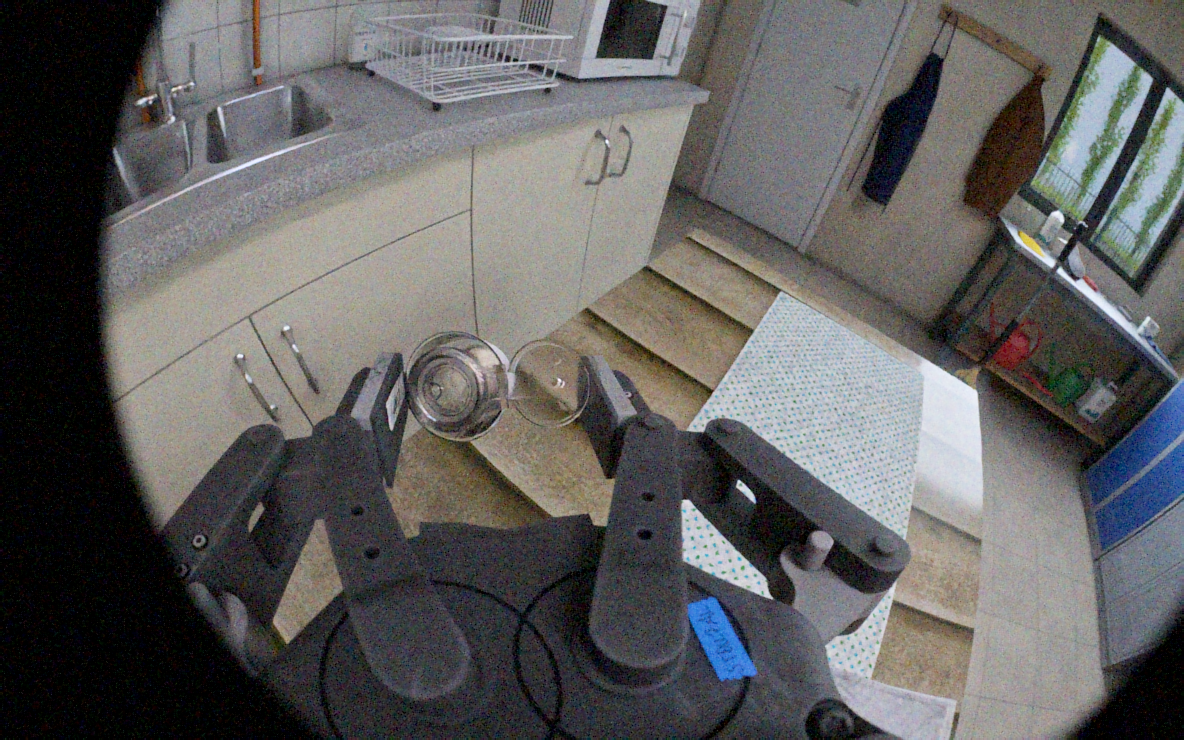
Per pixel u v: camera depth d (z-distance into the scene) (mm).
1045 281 1334
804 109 2168
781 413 549
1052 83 1396
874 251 2301
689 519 390
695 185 2707
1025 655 694
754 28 2082
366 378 86
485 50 982
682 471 91
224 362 297
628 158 998
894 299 2350
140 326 163
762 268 851
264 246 326
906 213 2116
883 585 55
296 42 517
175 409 218
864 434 554
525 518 339
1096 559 1014
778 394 577
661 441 88
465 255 718
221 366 292
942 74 1705
